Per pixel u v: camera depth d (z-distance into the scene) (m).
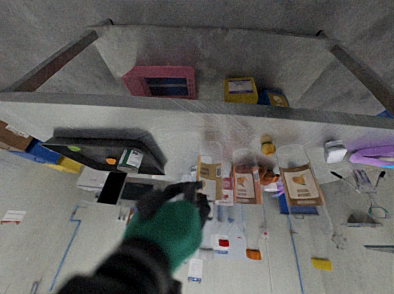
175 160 0.540
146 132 0.367
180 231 0.119
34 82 0.409
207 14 0.671
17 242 1.512
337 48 0.565
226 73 0.765
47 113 0.325
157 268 0.089
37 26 0.757
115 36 0.637
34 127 0.397
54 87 1.197
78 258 1.925
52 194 1.926
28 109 0.315
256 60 0.684
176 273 1.866
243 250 2.010
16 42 0.844
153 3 0.648
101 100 0.296
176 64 0.744
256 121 0.286
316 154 0.391
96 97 0.302
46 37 0.813
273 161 0.464
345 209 1.638
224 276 1.852
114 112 0.301
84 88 1.186
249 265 1.920
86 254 1.955
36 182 1.708
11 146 1.203
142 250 0.093
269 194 2.477
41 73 0.426
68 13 0.698
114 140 0.413
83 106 0.290
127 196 1.883
